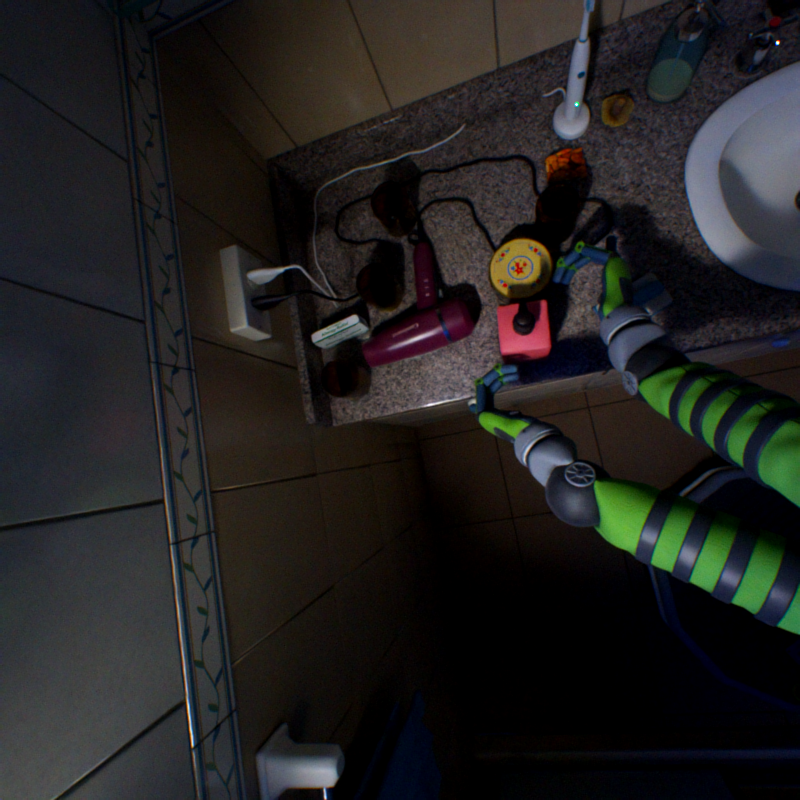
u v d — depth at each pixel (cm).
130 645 41.5
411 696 107.7
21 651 33.1
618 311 60.9
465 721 151.1
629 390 58.7
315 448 86.5
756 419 40.9
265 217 86.7
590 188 82.4
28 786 31.8
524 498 160.5
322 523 82.7
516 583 158.9
